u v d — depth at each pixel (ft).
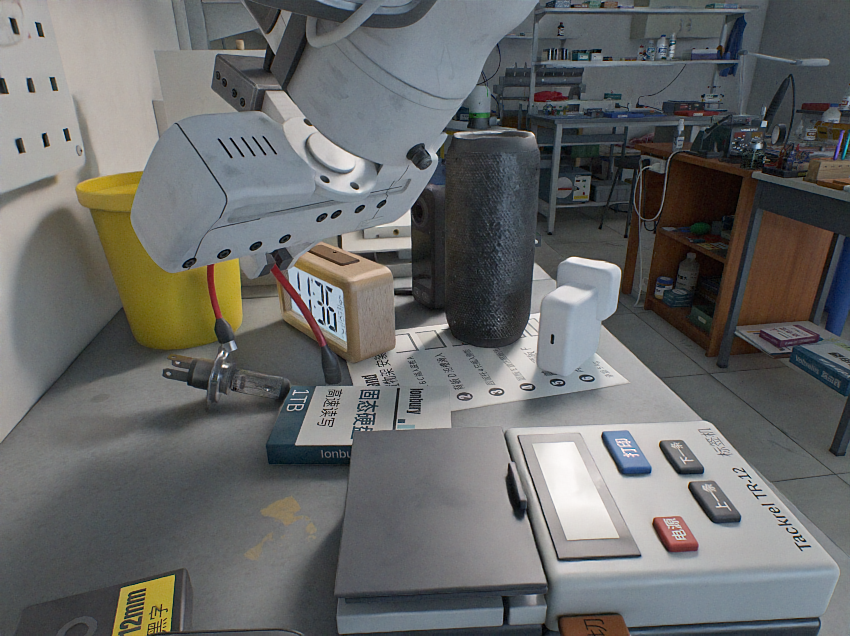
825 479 5.278
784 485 5.207
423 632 0.730
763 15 19.446
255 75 1.102
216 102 1.869
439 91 0.858
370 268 1.514
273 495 1.075
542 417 1.309
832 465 5.463
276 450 1.140
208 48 3.144
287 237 1.137
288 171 0.952
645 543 0.762
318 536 0.979
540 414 1.320
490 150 1.403
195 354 1.617
